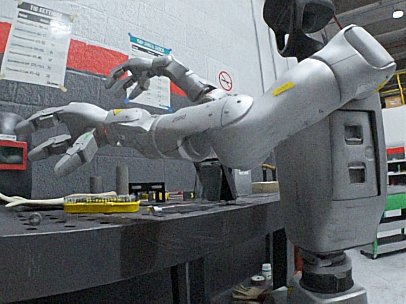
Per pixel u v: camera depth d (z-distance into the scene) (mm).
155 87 1436
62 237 251
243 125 232
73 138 384
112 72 675
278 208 610
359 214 297
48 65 986
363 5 5281
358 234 310
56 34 1014
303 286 364
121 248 303
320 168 308
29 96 921
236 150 241
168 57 656
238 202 624
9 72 854
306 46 391
